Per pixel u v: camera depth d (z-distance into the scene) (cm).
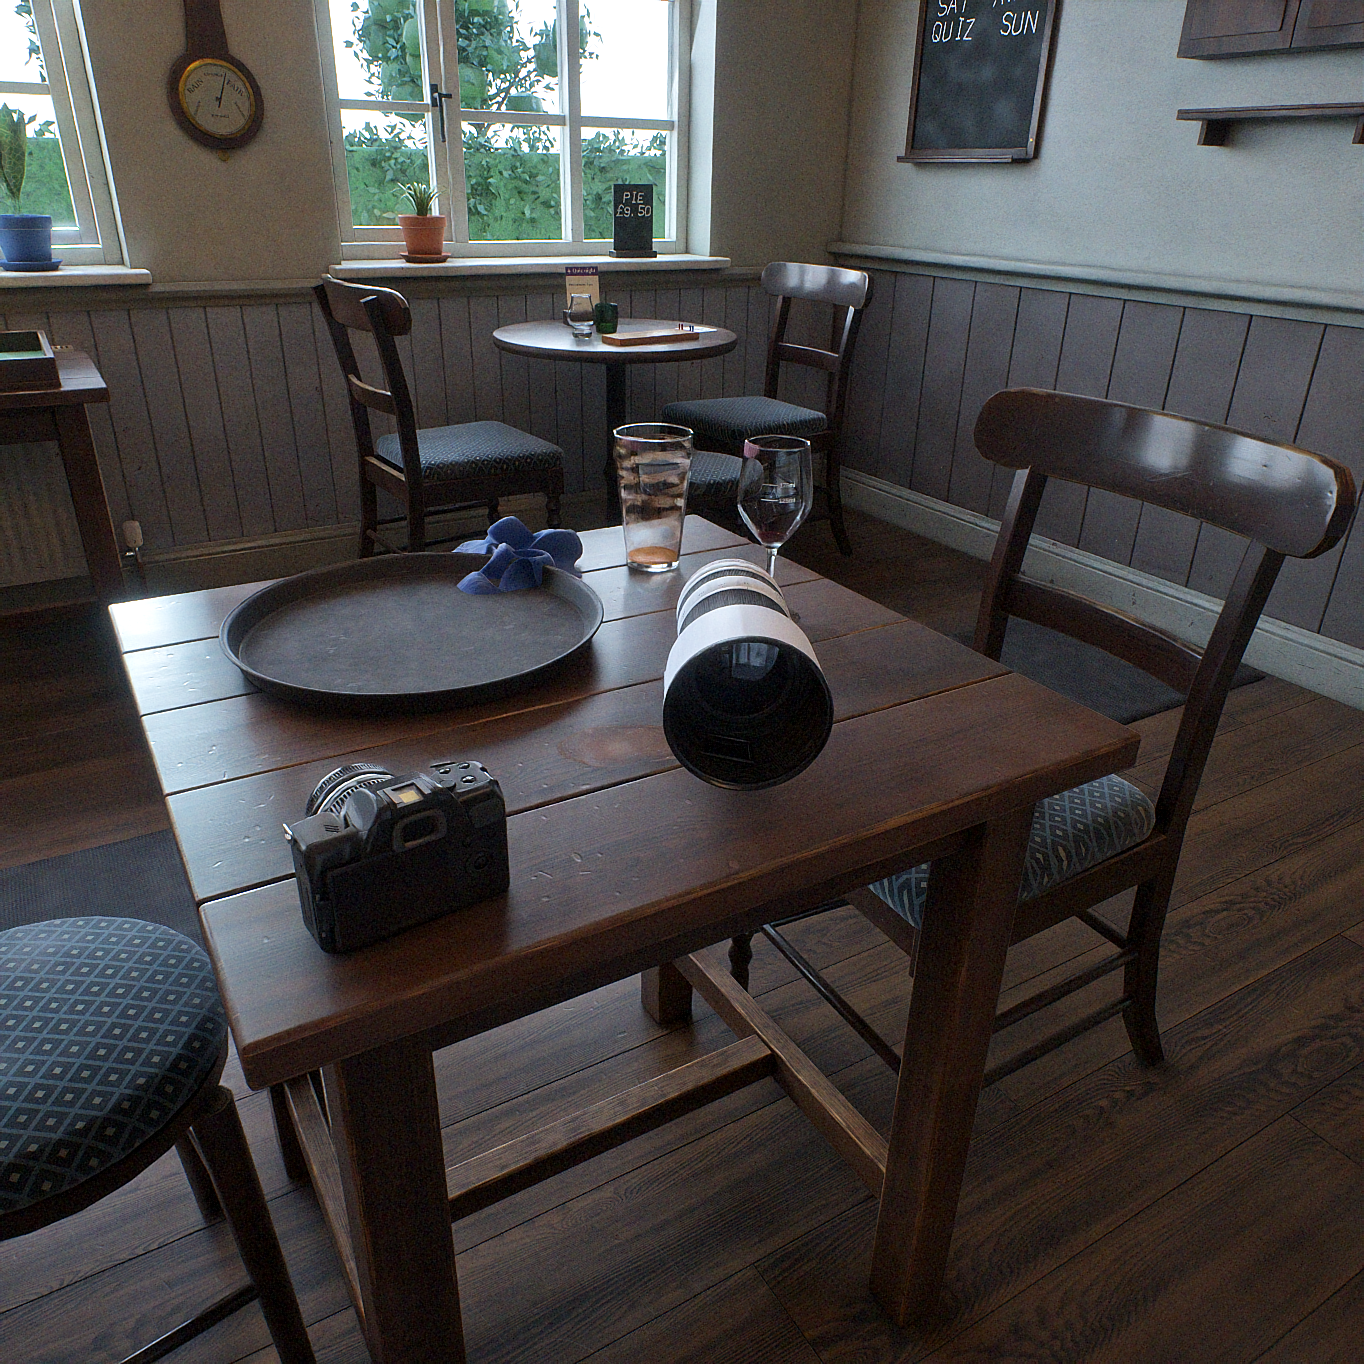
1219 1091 149.9
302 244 297.3
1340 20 225.3
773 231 372.2
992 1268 124.8
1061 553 329.2
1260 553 116.6
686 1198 132.5
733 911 68.6
